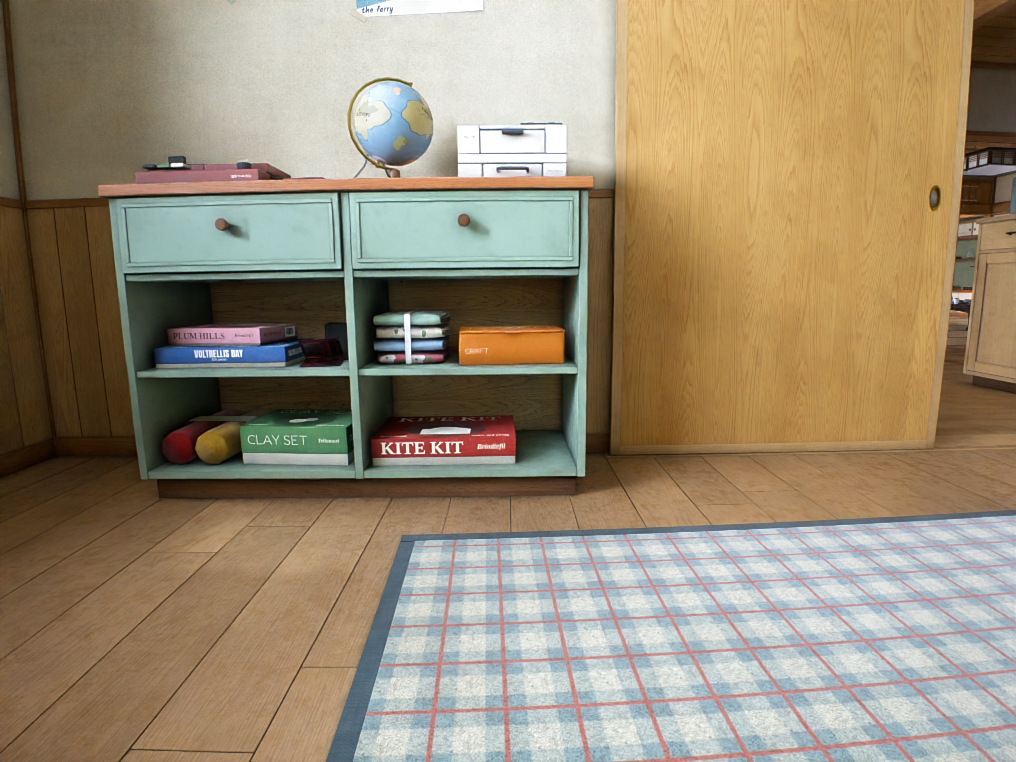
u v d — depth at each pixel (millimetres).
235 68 1577
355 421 1339
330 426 1394
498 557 1075
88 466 1653
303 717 668
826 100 1580
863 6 1537
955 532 1141
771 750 604
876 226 1642
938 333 1699
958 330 6855
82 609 891
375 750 613
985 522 1185
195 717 663
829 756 592
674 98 1574
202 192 1227
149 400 1367
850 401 1731
